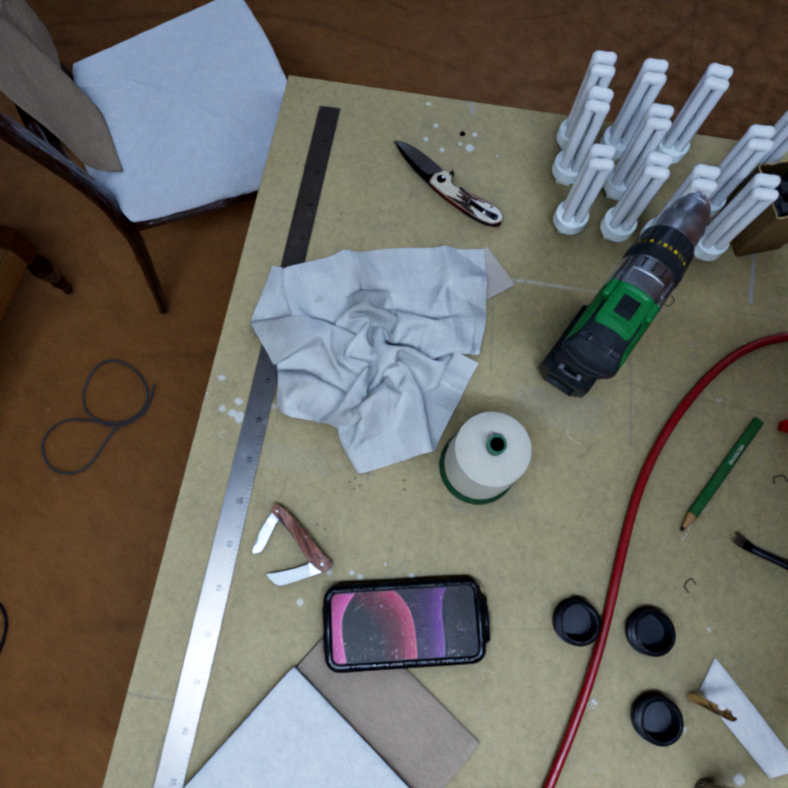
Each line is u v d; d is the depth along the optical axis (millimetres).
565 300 801
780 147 764
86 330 1657
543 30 1897
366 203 839
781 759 664
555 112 1822
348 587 694
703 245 773
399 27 1903
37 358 1637
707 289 804
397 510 734
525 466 619
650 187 694
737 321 793
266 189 845
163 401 1606
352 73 1861
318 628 702
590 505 735
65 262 1708
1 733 1410
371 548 724
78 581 1493
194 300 1677
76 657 1450
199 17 1321
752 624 700
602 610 705
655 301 560
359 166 853
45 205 1753
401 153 849
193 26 1314
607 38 1888
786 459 747
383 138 864
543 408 765
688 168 850
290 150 860
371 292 771
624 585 712
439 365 739
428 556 721
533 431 758
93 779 1385
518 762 666
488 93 1840
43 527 1526
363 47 1885
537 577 714
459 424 760
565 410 764
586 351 556
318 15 1916
